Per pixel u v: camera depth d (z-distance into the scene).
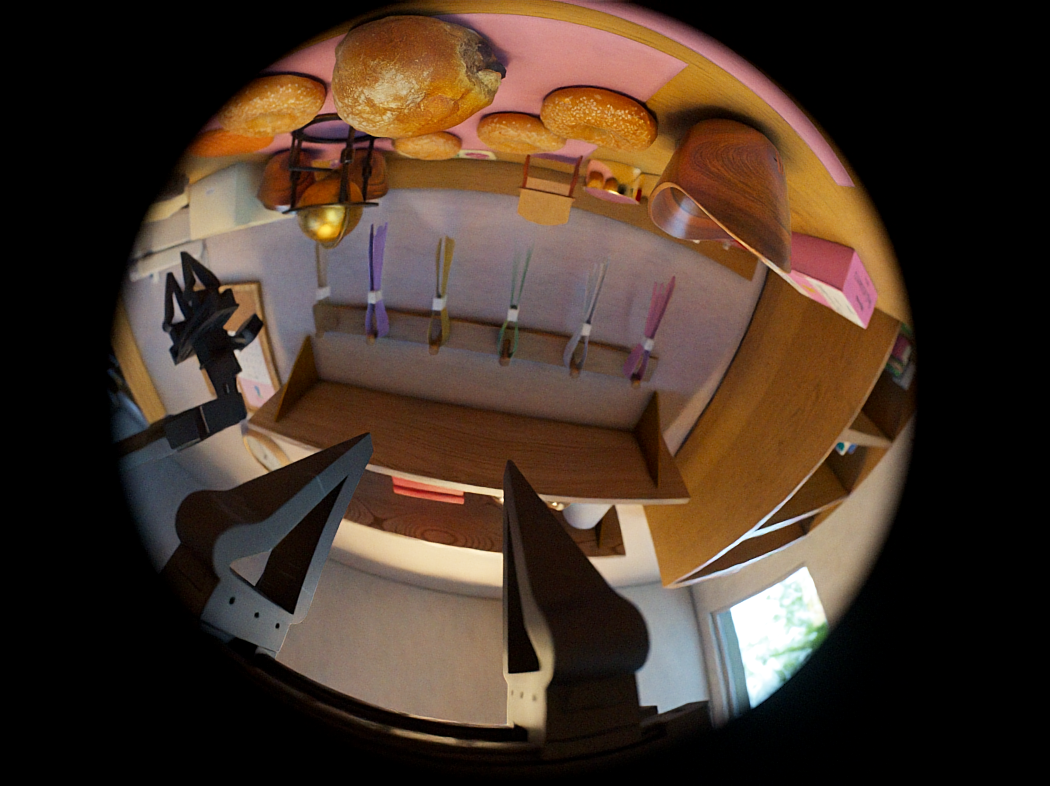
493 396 0.609
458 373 0.578
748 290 0.424
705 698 0.610
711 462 0.532
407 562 1.356
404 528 0.630
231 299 0.173
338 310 0.480
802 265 0.149
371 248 0.374
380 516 0.640
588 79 0.081
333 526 0.071
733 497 0.427
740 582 1.082
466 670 1.202
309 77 0.052
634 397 0.596
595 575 0.050
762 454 0.377
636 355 0.473
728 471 0.466
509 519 0.078
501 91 0.113
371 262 0.389
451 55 0.050
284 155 0.161
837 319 0.212
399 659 1.157
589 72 0.073
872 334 0.140
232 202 0.163
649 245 0.409
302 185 0.203
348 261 0.439
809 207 0.089
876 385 0.374
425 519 0.670
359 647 1.134
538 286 0.469
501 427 0.585
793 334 0.324
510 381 0.585
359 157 0.235
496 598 1.798
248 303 0.460
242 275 0.426
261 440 0.736
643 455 0.577
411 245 0.428
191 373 0.621
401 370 0.579
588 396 0.599
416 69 0.051
